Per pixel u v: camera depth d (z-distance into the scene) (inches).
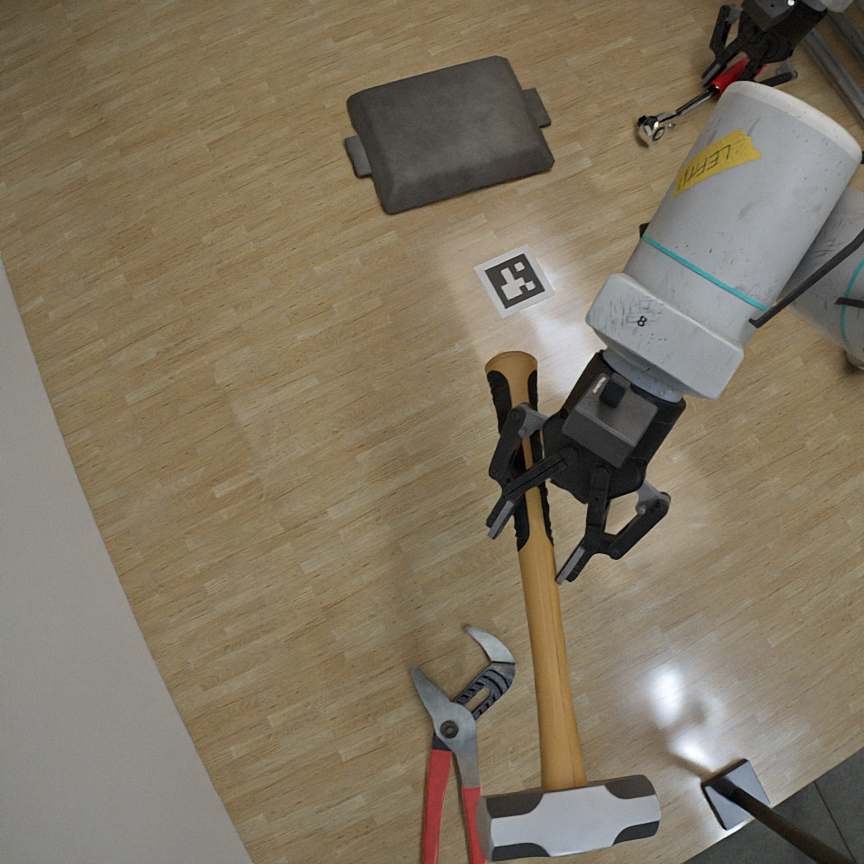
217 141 34.95
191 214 34.12
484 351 32.96
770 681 30.22
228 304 33.23
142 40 36.22
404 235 34.02
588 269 33.84
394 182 33.04
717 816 28.83
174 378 32.50
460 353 32.92
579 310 33.43
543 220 34.30
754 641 30.57
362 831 28.79
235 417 32.19
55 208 34.15
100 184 34.43
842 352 33.29
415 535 31.31
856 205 16.93
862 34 36.26
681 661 30.38
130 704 25.71
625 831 18.66
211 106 35.36
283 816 28.84
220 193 34.36
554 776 19.36
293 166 34.69
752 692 30.13
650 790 19.19
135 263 33.59
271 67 35.87
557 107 35.60
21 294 33.23
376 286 33.50
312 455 31.91
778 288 17.09
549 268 33.81
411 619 30.60
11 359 29.78
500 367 24.00
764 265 16.37
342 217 34.17
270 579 30.83
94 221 34.02
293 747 29.44
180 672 29.96
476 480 31.81
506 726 29.77
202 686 29.87
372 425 32.22
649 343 16.93
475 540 31.30
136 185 34.43
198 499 31.45
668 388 18.53
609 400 16.34
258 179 34.53
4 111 35.30
